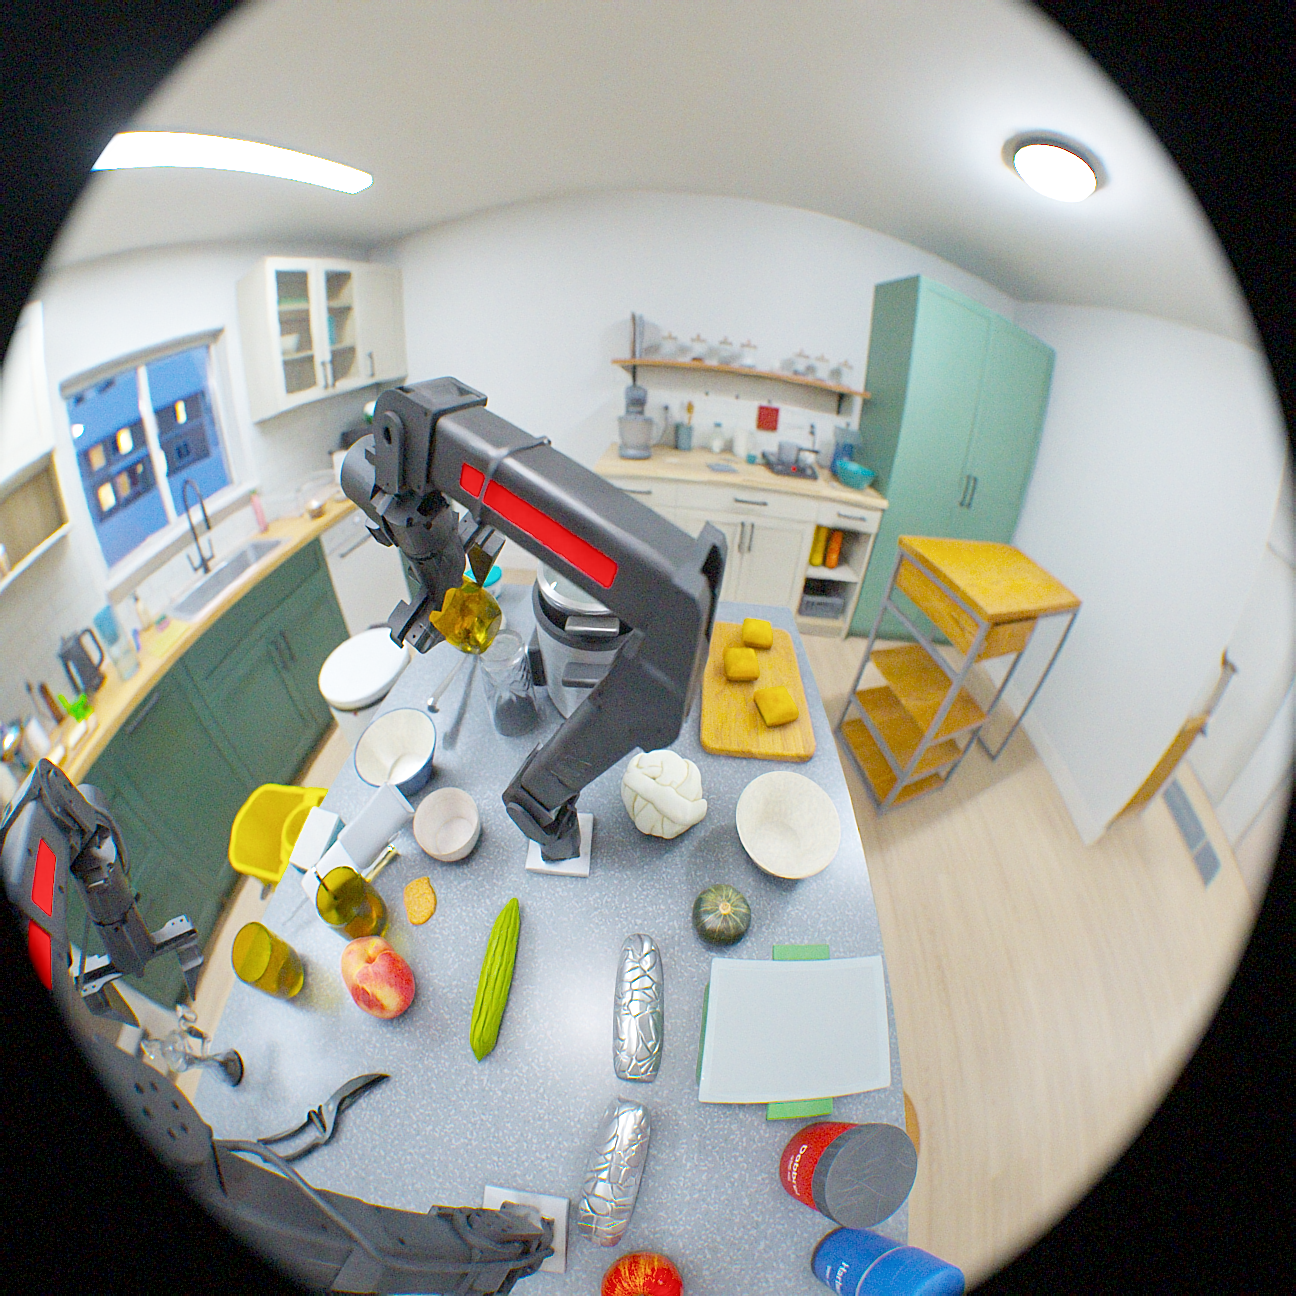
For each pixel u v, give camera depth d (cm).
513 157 115.8
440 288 201.7
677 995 35.4
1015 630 97.4
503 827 51.9
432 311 210.2
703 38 45.6
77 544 41.9
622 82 69.2
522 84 64.9
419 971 34.2
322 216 108.5
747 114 81.6
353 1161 13.2
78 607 44.7
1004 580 109.0
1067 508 140.0
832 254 171.2
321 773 149.2
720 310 202.4
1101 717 110.4
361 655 112.5
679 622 20.4
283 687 133.8
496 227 180.6
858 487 199.5
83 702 38.6
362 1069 22.5
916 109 46.7
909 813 144.6
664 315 208.0
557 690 64.2
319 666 158.7
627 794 51.3
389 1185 12.6
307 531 143.6
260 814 92.1
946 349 144.5
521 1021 31.9
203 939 66.6
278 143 42.4
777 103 70.8
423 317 212.2
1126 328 63.5
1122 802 84.4
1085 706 123.7
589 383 234.5
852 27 26.9
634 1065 26.6
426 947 36.8
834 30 30.3
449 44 37.8
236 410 121.9
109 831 9.8
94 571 52.7
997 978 77.2
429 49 37.1
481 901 42.9
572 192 165.4
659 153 120.8
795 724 66.1
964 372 147.7
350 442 207.3
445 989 33.2
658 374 227.0
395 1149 16.4
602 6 34.4
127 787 47.9
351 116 51.0
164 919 49.1
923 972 90.2
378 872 42.4
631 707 24.8
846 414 222.3
